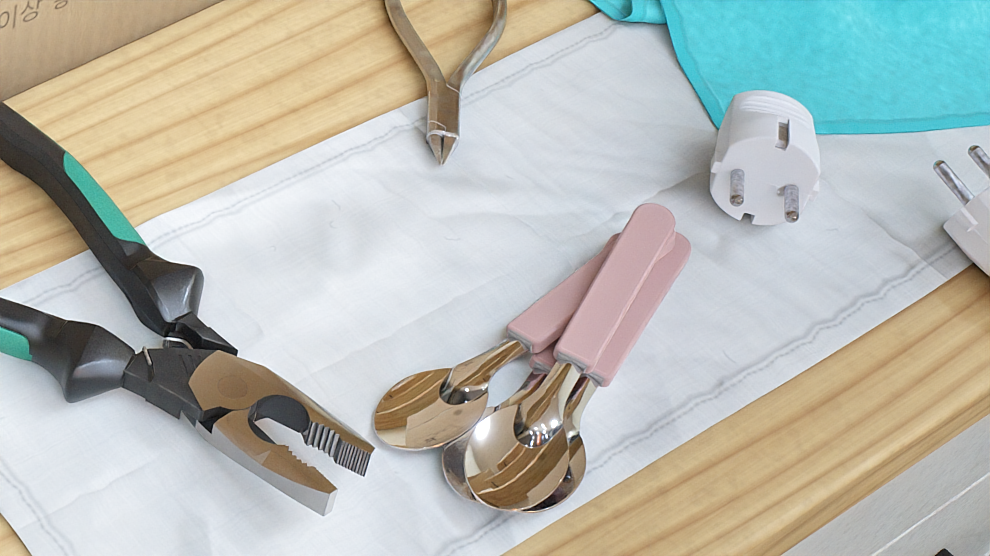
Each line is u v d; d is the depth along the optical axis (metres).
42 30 0.685
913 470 0.748
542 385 0.603
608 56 0.745
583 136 0.711
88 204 0.640
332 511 0.581
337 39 0.741
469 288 0.649
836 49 0.750
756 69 0.745
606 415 0.616
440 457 0.598
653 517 0.590
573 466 0.590
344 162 0.690
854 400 0.631
